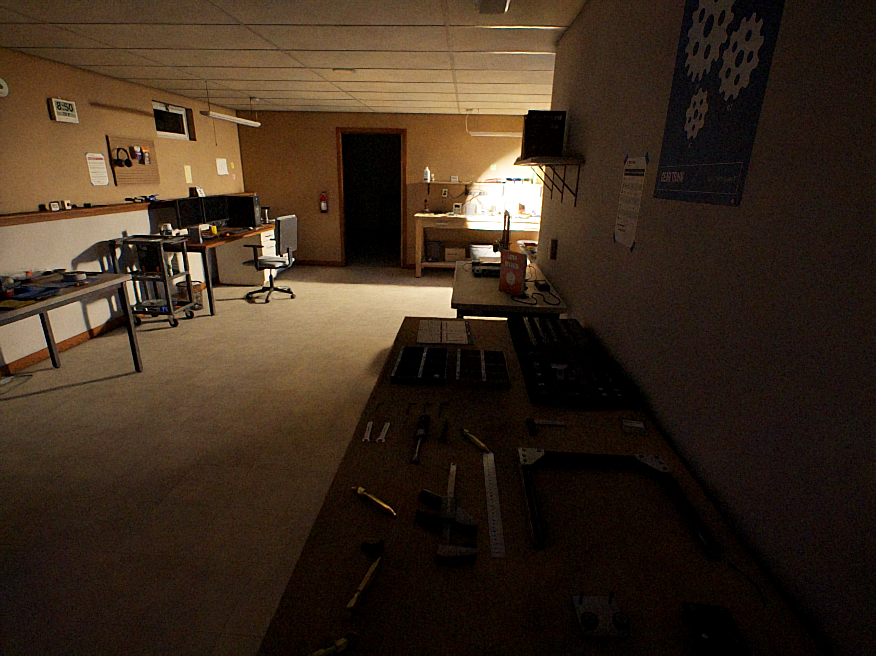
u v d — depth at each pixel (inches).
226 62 150.04
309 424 114.30
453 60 139.49
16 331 138.89
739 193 36.72
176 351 157.20
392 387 55.81
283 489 90.97
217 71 164.60
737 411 35.79
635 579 30.03
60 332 154.17
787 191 31.27
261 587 69.63
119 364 145.94
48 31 119.37
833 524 26.31
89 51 139.67
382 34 115.02
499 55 132.82
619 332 63.20
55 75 154.83
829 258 27.43
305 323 188.73
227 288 240.08
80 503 85.93
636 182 59.13
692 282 43.69
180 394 127.74
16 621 63.60
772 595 29.11
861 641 24.21
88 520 81.89
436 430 46.77
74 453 100.68
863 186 25.29
